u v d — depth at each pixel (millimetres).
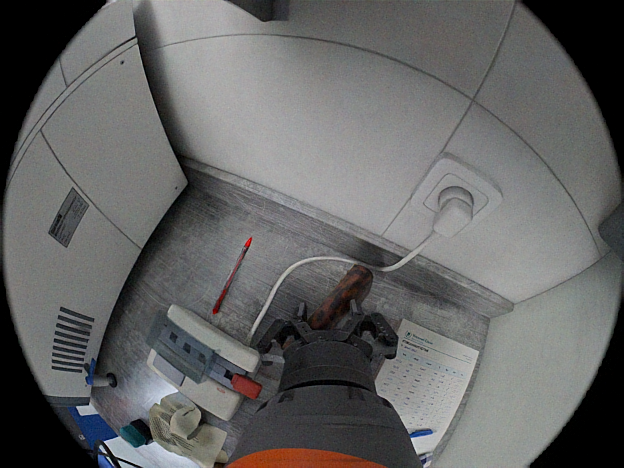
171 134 308
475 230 219
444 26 73
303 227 354
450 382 272
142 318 283
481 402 230
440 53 94
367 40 111
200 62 167
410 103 144
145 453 146
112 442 433
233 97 205
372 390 121
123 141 193
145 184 274
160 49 147
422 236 278
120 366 230
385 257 325
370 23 97
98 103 118
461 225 177
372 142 196
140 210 283
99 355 223
